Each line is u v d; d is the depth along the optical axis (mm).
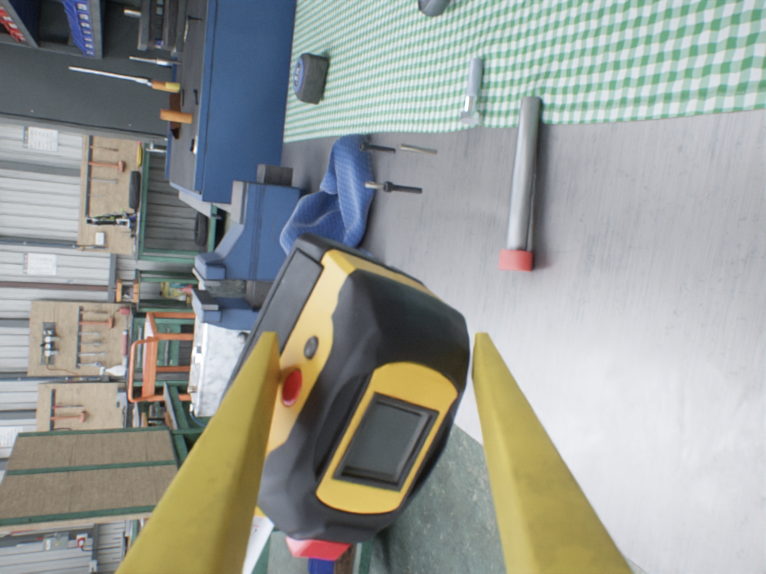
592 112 446
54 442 2547
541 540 117
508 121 540
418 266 680
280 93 1269
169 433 2756
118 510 2111
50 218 6619
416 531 2468
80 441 2582
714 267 352
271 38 1244
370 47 838
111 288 6586
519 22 533
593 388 433
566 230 466
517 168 494
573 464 447
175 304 7285
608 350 422
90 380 6958
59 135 6510
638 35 411
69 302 6715
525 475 131
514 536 127
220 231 6941
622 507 404
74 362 6840
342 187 829
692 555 356
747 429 330
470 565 2112
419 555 2436
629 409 403
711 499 347
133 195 6248
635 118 410
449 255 621
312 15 1091
